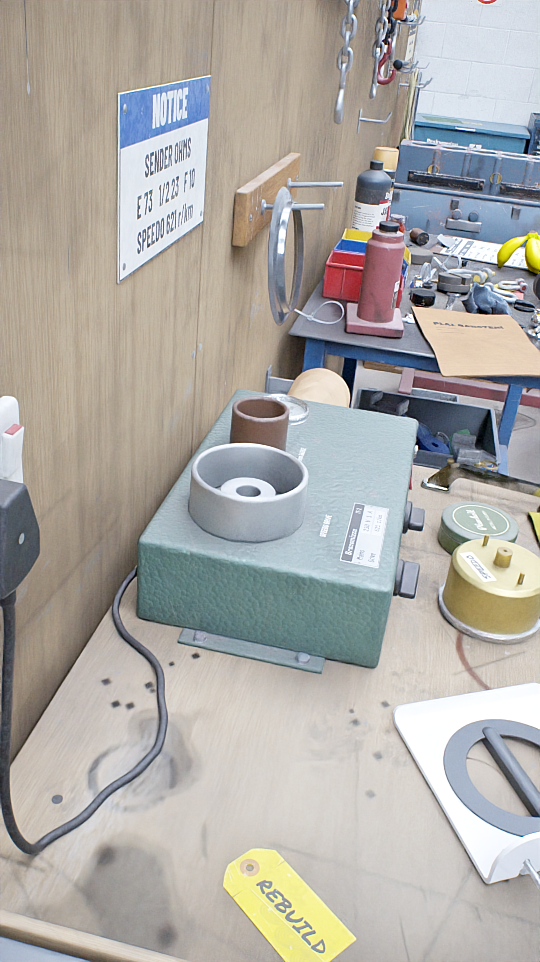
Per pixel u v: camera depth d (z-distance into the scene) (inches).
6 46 19.01
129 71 26.19
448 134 201.59
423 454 88.23
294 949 21.71
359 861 24.20
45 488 25.77
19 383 22.76
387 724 28.98
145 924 21.98
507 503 43.13
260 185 44.24
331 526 32.66
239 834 24.63
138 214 29.09
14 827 21.91
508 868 23.46
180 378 38.56
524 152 209.54
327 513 33.47
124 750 26.95
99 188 25.60
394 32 89.02
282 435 36.61
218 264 41.56
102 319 27.82
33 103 20.69
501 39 208.33
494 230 117.82
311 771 26.90
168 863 23.59
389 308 63.15
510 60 210.10
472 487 44.27
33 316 22.84
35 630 27.06
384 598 29.59
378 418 41.71
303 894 23.08
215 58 34.77
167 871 23.38
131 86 26.57
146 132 28.39
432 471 45.42
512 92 213.34
